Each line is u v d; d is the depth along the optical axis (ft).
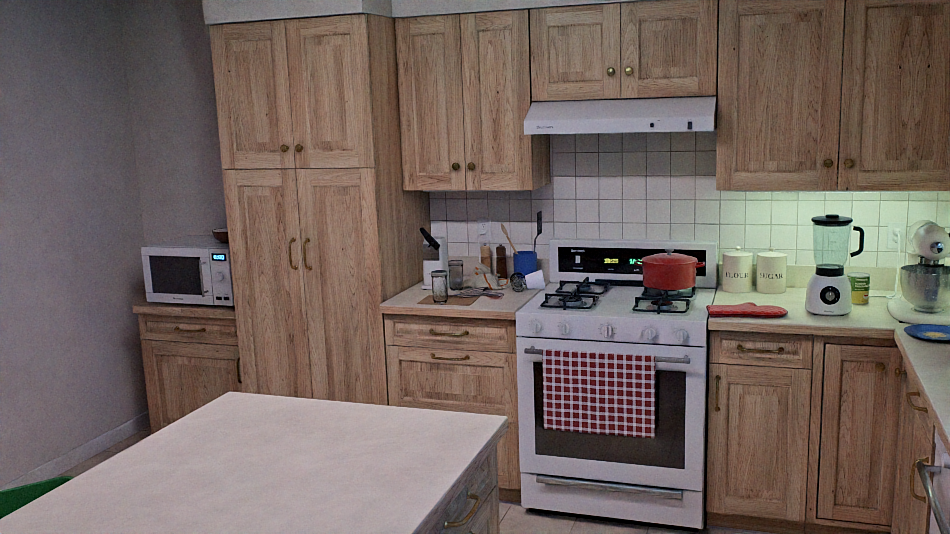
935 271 10.628
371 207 12.197
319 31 11.929
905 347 9.427
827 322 10.537
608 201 13.090
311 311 12.849
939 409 7.606
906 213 11.795
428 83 12.554
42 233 13.801
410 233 13.345
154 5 15.014
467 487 7.187
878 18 10.527
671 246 12.661
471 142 12.514
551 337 11.538
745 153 11.337
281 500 6.323
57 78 13.990
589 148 13.026
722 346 11.012
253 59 12.347
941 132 10.556
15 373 13.380
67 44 14.165
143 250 14.345
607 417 11.261
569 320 11.408
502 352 12.006
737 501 11.317
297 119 12.303
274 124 12.462
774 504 11.166
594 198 13.150
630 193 12.959
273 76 12.309
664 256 12.138
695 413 11.084
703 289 12.575
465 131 12.511
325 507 6.190
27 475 13.617
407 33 12.504
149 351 14.683
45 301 13.900
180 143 15.393
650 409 11.048
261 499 6.350
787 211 12.289
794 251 12.364
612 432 11.284
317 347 12.938
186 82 15.108
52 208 13.978
